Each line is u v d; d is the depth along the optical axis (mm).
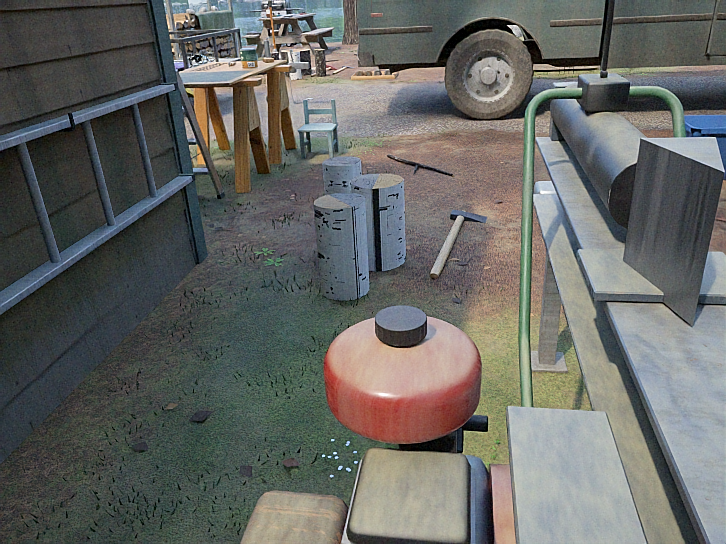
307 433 1683
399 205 2566
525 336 1142
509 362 1951
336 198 2349
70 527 1421
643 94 1195
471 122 5410
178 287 2584
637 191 795
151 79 2361
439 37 5190
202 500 1477
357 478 609
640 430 786
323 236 2308
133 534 1393
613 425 797
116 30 2127
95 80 2014
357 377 592
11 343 1662
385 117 5820
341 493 1476
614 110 1171
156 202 2270
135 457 1629
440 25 5144
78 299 1958
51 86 1804
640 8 4855
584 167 1086
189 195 2679
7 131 1641
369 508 543
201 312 2367
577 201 1134
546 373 1886
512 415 608
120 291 2185
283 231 3137
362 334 651
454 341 635
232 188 3893
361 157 4460
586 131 1130
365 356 612
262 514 575
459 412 592
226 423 1740
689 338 689
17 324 1686
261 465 1577
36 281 1646
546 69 8175
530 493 514
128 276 2238
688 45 4931
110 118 2103
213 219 3362
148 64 2345
